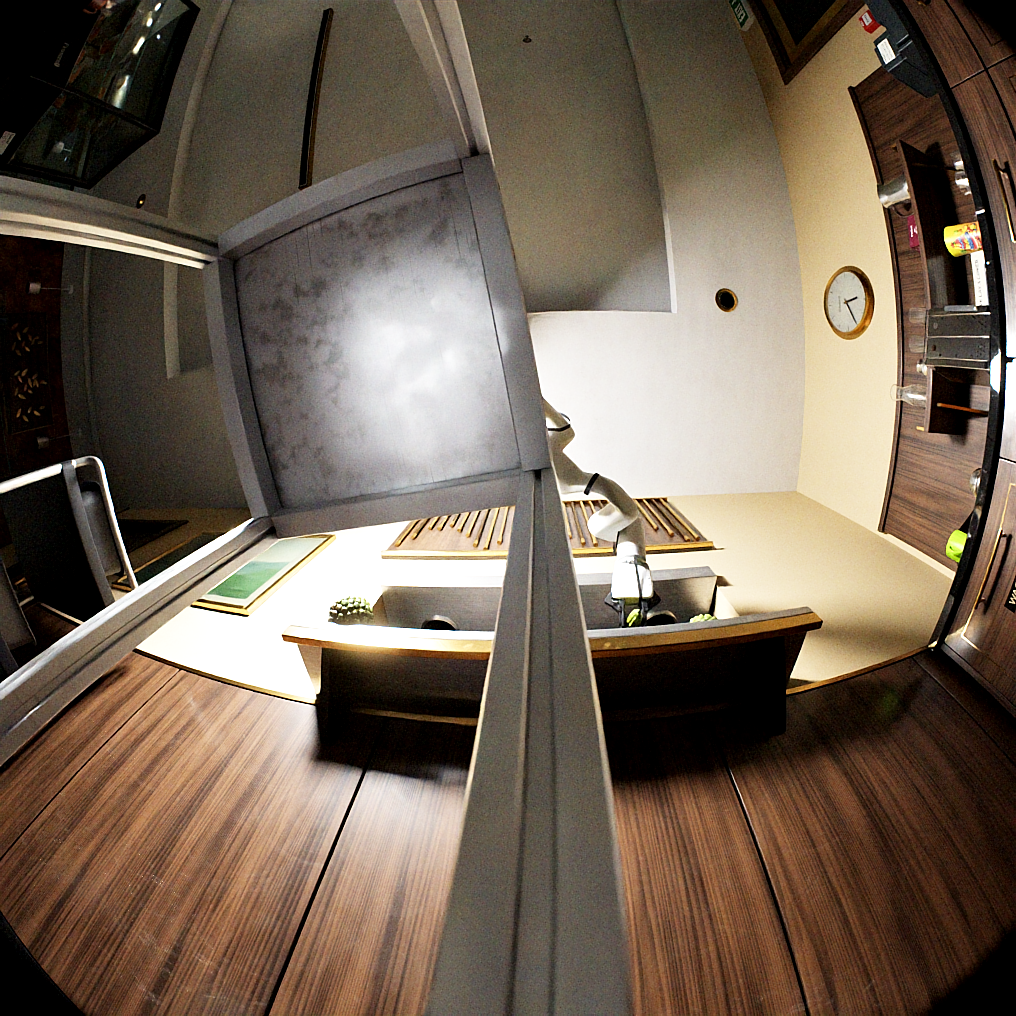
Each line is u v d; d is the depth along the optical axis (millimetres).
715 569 1217
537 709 122
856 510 1422
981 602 415
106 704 554
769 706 579
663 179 1555
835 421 1555
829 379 1560
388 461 495
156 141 1499
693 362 1838
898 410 1057
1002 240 234
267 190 1887
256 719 642
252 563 1419
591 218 1867
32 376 1749
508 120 1697
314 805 469
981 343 424
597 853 62
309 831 418
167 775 441
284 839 392
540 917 52
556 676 128
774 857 309
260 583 1252
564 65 1519
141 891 204
